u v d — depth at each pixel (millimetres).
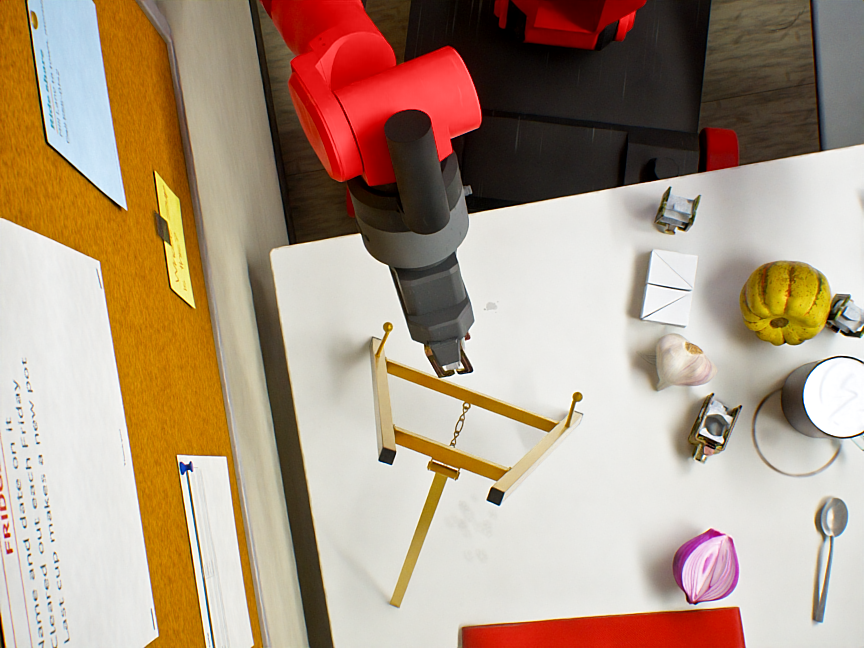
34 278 723
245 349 1585
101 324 854
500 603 1658
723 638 1643
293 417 1955
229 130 1790
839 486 1664
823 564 1657
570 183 2251
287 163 2454
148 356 985
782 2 2464
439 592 1660
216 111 1693
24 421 664
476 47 2293
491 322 1685
